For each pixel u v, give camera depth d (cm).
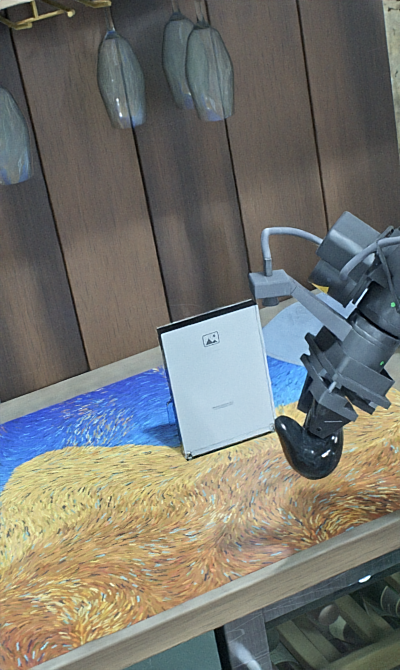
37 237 186.2
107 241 191.0
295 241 204.1
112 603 145.8
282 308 203.8
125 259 193.1
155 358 196.3
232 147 194.0
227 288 201.8
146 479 166.8
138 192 190.3
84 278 191.5
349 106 199.6
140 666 144.9
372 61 198.6
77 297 192.1
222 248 199.1
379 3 195.7
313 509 155.0
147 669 145.5
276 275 128.6
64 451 176.7
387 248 126.6
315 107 197.3
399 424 168.3
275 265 204.1
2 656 141.0
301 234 134.4
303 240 204.6
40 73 178.3
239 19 187.5
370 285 130.6
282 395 179.9
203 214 195.7
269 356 190.1
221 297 201.9
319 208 203.8
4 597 150.2
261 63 191.2
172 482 165.4
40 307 190.1
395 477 157.9
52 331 192.2
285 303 205.2
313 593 153.9
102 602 146.3
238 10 186.9
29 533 160.5
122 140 186.5
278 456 166.3
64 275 189.9
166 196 192.2
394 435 166.2
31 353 192.0
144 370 193.5
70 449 176.9
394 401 173.5
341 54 196.0
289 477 161.7
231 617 145.5
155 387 188.2
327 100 197.7
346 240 126.9
